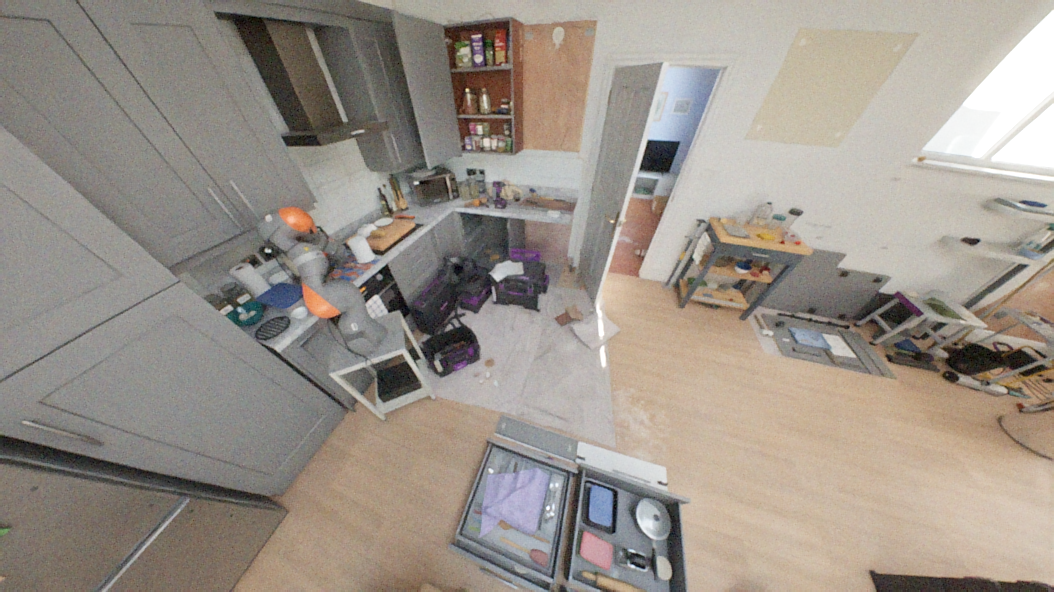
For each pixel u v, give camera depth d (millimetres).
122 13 708
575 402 1900
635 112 1593
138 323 787
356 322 1291
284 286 1502
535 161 2502
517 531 1255
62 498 628
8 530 544
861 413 1747
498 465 1482
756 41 1501
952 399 1780
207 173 1030
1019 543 1157
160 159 889
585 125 2158
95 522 695
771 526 1319
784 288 2435
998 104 1349
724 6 1446
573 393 1954
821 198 1935
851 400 1825
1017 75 1252
